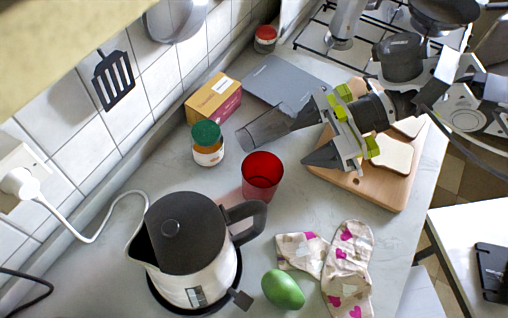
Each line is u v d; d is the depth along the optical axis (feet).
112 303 1.898
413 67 1.482
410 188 2.331
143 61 1.948
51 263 1.981
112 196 2.249
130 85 1.796
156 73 2.122
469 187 5.725
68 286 1.935
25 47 0.197
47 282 1.780
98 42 0.245
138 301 1.910
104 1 0.232
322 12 3.696
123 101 1.959
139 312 1.879
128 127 2.130
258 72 2.860
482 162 1.241
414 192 2.375
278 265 2.049
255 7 2.991
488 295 2.185
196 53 2.451
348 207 2.289
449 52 1.493
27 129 1.450
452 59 1.472
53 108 1.523
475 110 1.409
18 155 1.309
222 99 2.422
